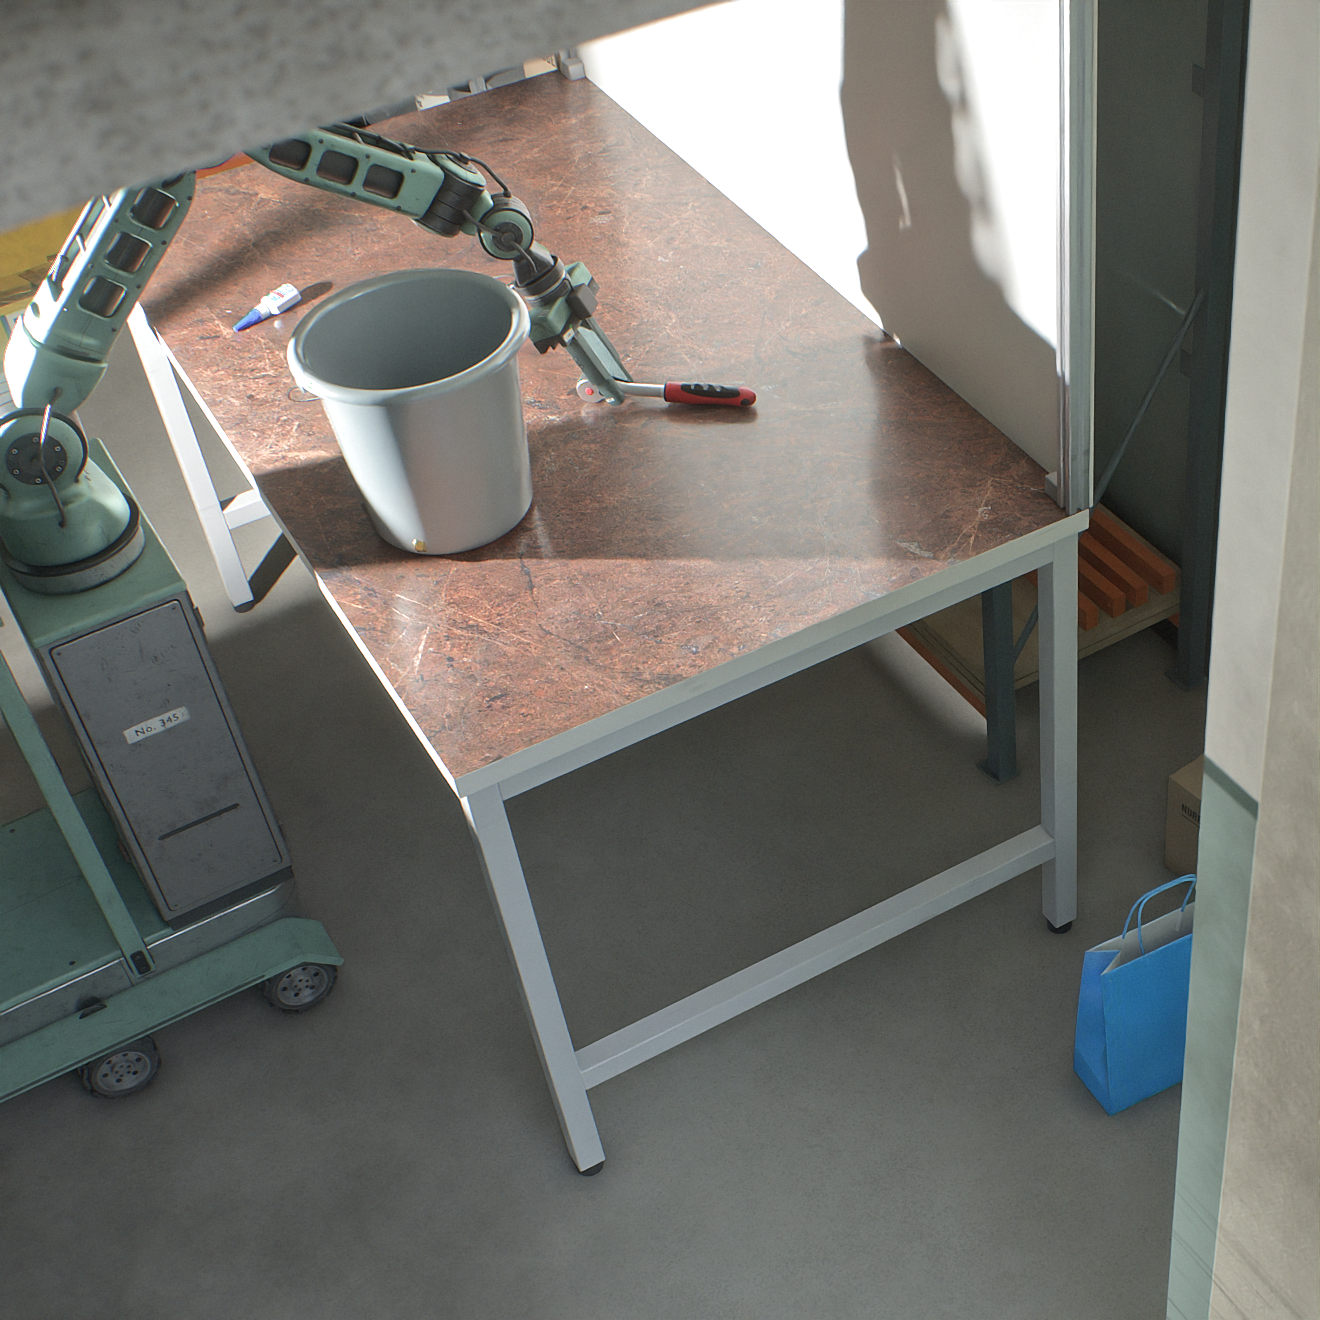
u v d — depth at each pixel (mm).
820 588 2479
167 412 3395
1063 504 2579
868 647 3630
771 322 2893
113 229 2302
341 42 574
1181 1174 1799
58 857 2994
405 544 2518
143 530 2623
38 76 530
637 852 3292
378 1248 2780
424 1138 2907
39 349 2346
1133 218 3132
